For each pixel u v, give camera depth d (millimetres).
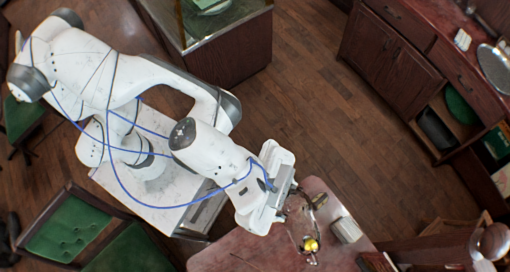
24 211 1668
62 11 437
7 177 1786
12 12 2822
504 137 1225
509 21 878
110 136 702
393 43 1355
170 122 1111
